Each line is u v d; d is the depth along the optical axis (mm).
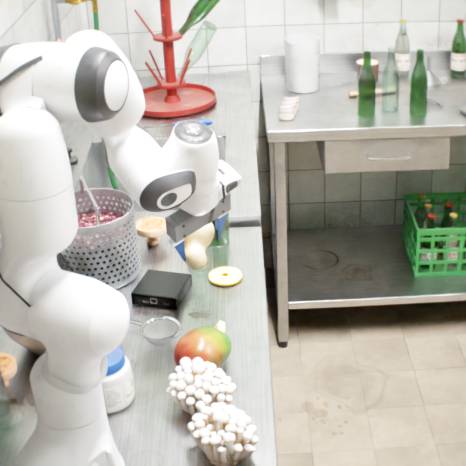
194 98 2990
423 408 2822
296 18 3189
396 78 3187
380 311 3356
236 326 1784
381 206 3560
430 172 3488
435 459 2600
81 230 1841
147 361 1688
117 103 1147
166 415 1539
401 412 2811
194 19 3189
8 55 1157
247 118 2808
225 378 1516
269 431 1488
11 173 1105
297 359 3107
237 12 3177
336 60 3248
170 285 1881
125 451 1457
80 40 1230
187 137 1493
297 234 3528
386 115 2839
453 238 3106
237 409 1434
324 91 3080
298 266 3299
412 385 2935
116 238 1878
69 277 1219
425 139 2774
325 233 3525
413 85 3108
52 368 1232
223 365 1666
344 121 2803
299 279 3214
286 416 2828
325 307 3089
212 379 1503
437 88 3071
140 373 1654
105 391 1519
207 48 3242
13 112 1114
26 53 1146
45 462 1302
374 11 3176
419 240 3112
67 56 1125
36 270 1224
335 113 2873
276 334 3254
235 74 3238
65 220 1160
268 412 1534
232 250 2070
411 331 3224
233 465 1413
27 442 1346
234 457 1394
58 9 2535
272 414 1529
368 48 3244
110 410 1540
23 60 1140
